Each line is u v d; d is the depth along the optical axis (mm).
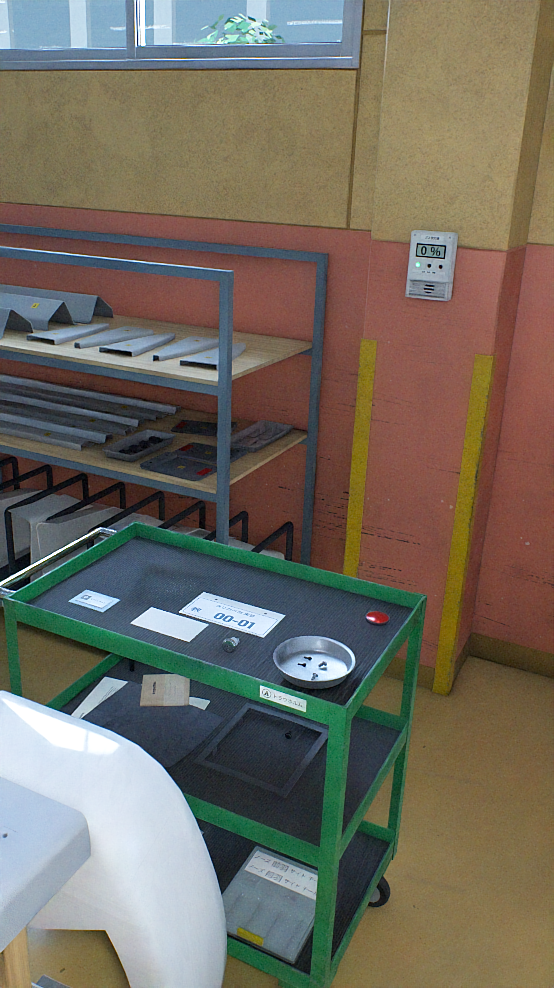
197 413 3312
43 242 3437
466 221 2385
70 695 1976
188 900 1241
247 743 1854
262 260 3028
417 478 2701
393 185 2444
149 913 1172
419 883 2141
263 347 2903
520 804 2425
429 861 2211
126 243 3215
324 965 1622
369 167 2756
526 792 2473
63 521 3005
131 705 1962
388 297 2556
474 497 2636
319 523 3270
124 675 2076
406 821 2343
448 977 1896
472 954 1954
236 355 2732
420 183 2408
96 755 1261
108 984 1845
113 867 1156
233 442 2979
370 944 1967
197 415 3287
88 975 1863
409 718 1875
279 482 3293
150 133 3070
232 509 3435
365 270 2869
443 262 2403
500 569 2993
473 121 2294
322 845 1525
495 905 2087
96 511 3165
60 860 1103
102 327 3049
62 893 1224
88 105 3148
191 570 1925
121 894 1164
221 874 1925
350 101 2717
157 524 3128
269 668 1566
